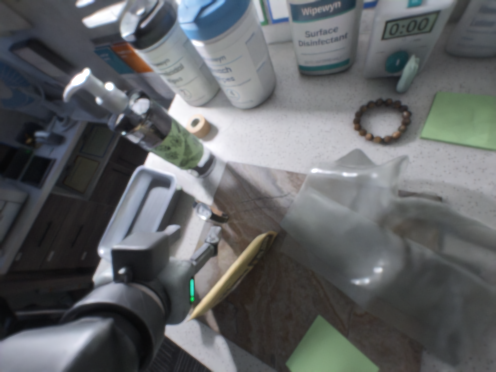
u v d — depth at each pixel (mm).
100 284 110
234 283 258
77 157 1367
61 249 1109
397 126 282
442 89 275
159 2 299
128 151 1329
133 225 410
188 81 386
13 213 968
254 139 367
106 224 1300
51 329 70
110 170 1252
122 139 1278
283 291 267
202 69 385
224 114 415
